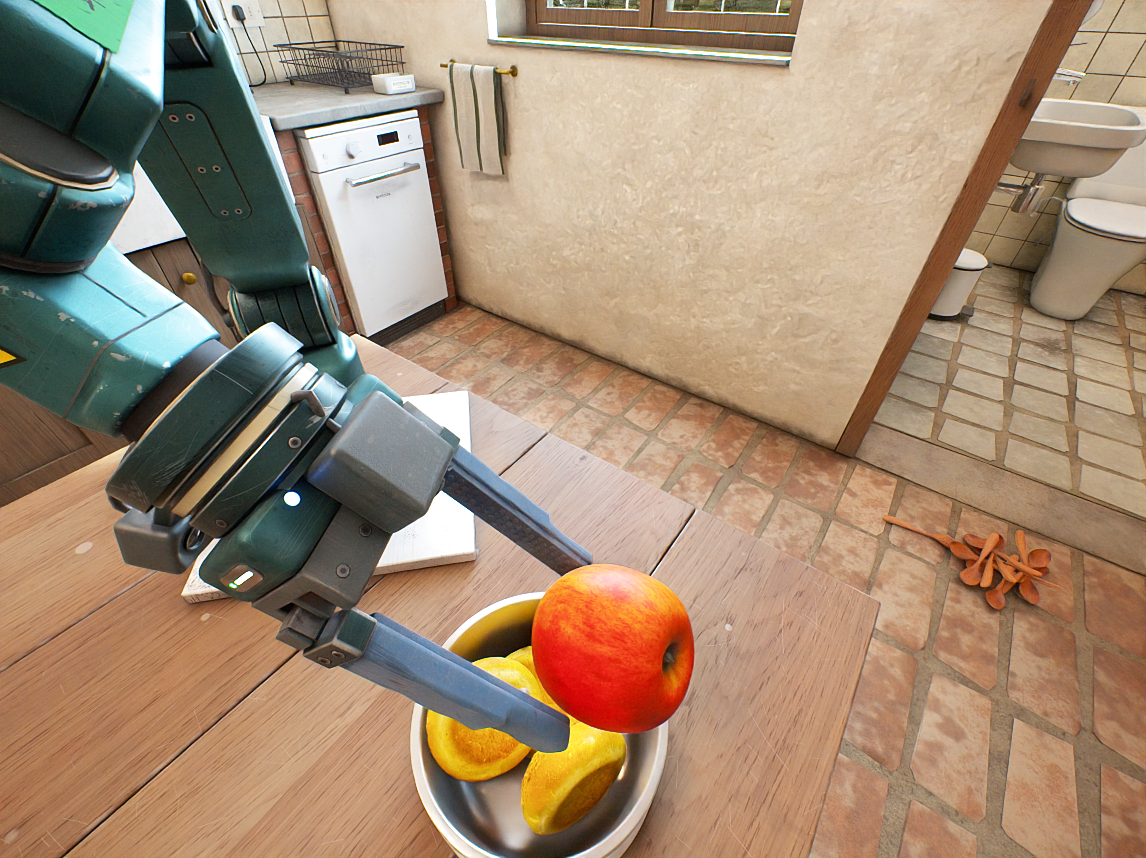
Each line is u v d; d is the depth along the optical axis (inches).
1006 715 42.98
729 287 63.98
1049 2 37.19
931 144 45.27
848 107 47.40
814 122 49.59
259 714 15.48
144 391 5.53
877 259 52.55
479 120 70.88
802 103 49.36
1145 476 64.03
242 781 14.18
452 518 20.39
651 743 12.85
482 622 14.73
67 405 5.58
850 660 16.80
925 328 91.69
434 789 11.86
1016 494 61.67
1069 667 45.97
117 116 5.03
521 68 65.23
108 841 13.17
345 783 14.15
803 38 46.71
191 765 14.46
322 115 62.23
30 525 20.84
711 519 21.23
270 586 6.00
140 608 18.08
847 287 55.70
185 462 5.35
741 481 63.09
